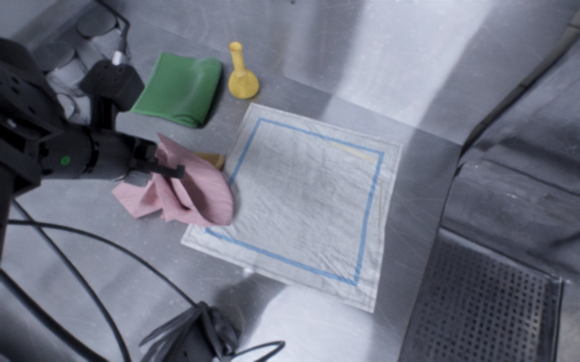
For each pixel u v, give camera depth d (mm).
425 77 494
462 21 400
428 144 557
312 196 510
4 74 176
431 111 550
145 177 332
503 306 559
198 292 444
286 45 583
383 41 475
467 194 636
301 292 444
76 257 466
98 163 276
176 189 457
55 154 228
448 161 541
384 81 543
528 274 586
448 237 616
